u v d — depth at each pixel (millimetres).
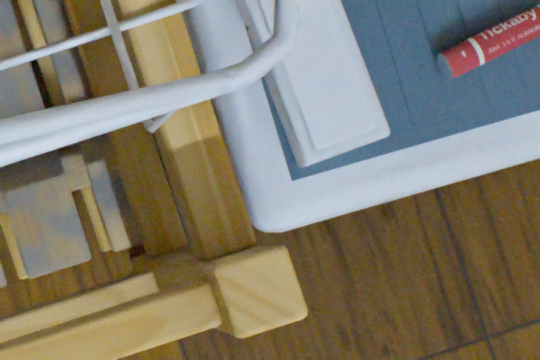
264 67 327
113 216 710
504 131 513
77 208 743
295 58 494
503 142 513
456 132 513
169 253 626
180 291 418
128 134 635
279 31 328
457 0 515
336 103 493
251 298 401
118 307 424
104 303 611
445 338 736
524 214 739
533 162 741
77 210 742
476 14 515
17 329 611
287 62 494
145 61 441
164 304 417
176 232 632
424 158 513
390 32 515
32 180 712
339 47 494
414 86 513
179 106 329
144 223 632
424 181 514
